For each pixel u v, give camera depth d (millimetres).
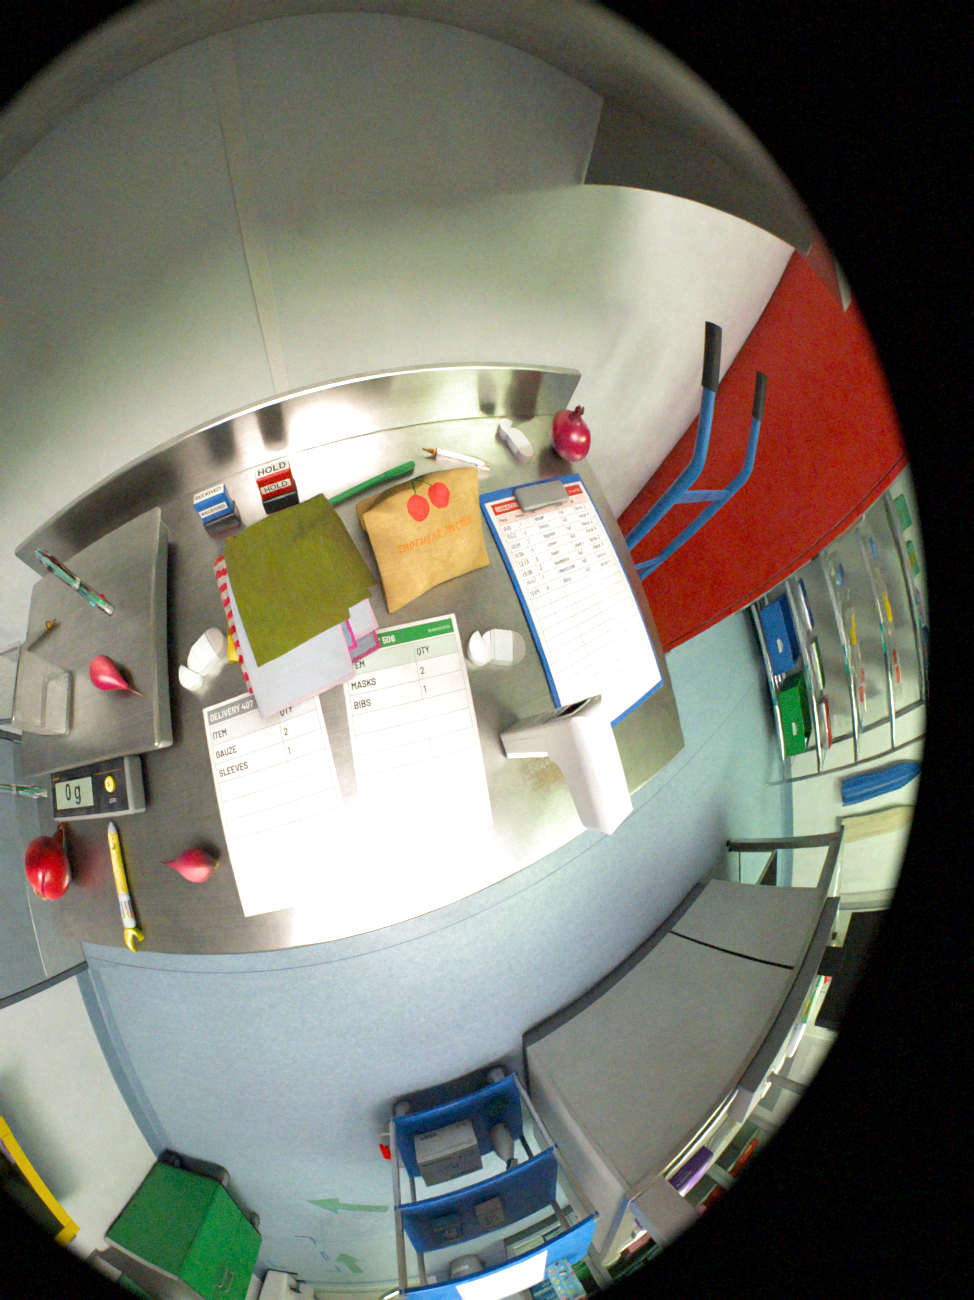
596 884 1017
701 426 270
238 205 168
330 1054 875
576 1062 574
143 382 286
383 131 131
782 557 310
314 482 445
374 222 219
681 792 1077
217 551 421
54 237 89
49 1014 520
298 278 258
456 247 250
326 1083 830
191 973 951
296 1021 917
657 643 381
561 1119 427
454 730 359
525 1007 899
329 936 305
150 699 315
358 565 404
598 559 410
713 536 543
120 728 307
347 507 433
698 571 626
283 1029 904
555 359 398
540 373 406
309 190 177
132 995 885
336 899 317
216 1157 615
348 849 330
